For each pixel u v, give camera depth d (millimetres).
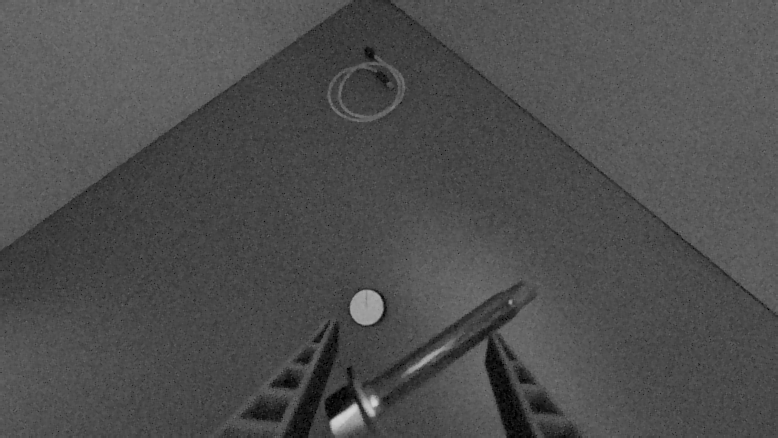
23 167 438
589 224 403
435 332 386
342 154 480
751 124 252
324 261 431
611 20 286
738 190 293
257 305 424
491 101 477
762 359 337
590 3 291
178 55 460
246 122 522
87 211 506
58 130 432
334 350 110
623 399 341
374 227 438
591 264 388
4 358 445
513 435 82
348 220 445
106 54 405
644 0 255
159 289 449
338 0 559
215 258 453
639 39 277
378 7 565
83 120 443
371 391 99
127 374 417
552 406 81
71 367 429
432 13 490
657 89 293
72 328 447
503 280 395
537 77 403
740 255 336
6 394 428
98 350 432
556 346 365
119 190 511
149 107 488
